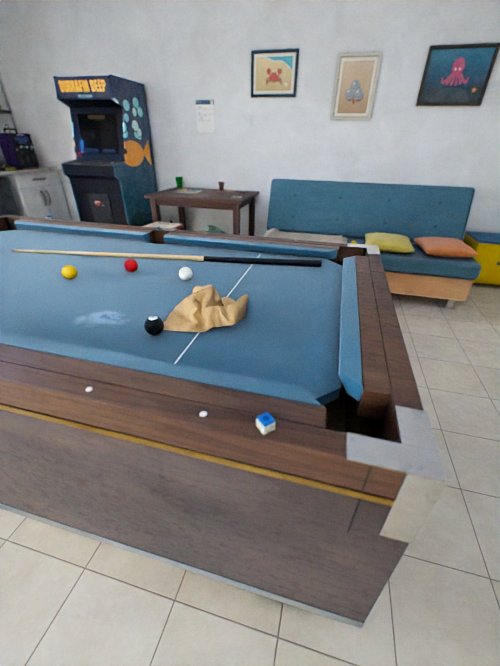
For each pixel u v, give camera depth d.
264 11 2.896
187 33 3.124
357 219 3.115
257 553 0.693
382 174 3.300
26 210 3.828
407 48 2.777
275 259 1.308
